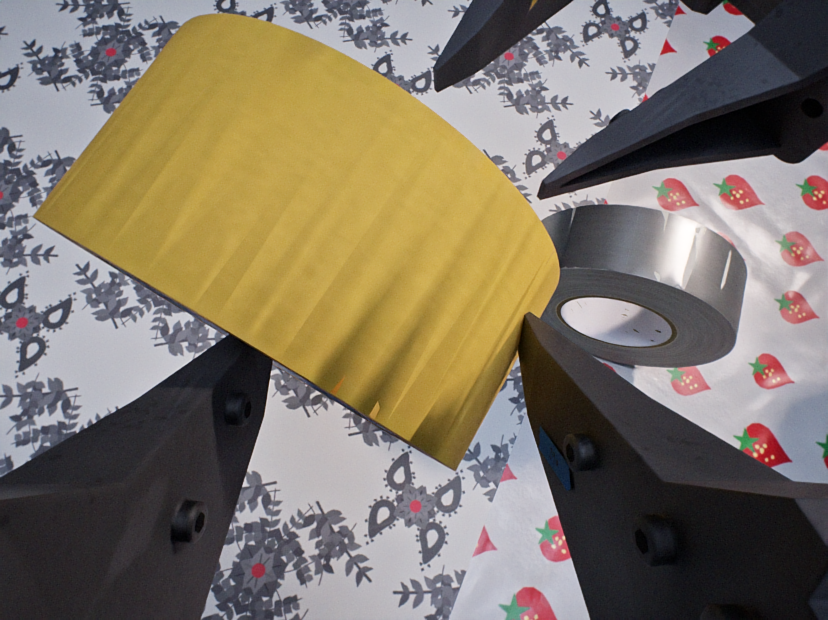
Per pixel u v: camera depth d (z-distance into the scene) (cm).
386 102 10.0
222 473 10.1
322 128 9.8
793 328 47.2
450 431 11.5
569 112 52.5
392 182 9.9
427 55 53.5
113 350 43.0
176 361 43.0
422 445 10.9
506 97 52.6
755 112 17.2
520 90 52.9
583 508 9.7
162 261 9.2
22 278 44.3
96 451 7.8
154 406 8.8
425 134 10.1
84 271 44.8
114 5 53.1
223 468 10.1
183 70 10.7
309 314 9.4
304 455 41.4
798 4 13.0
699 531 6.6
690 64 55.4
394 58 53.2
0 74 50.0
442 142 10.2
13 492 6.0
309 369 9.3
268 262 9.3
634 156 16.0
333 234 9.6
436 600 38.9
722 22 57.3
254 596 38.4
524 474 42.2
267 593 38.5
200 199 9.5
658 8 57.1
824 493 5.7
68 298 44.0
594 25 55.9
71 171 11.2
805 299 48.1
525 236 11.4
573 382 9.7
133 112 10.9
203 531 8.9
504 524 41.0
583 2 56.8
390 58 53.2
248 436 11.2
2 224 45.6
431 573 39.5
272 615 38.1
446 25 54.8
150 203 9.6
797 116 16.1
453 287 10.5
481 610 39.1
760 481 7.3
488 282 11.0
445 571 39.6
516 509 41.4
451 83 16.4
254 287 9.2
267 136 9.7
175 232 9.4
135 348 43.1
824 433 44.6
